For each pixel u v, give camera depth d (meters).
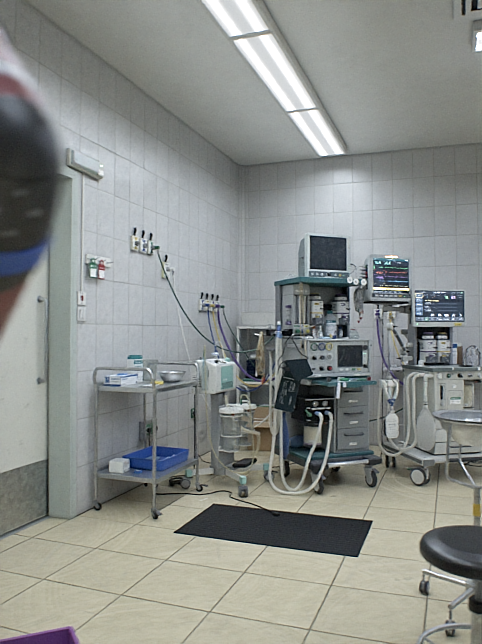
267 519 3.477
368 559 2.859
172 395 4.792
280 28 3.438
